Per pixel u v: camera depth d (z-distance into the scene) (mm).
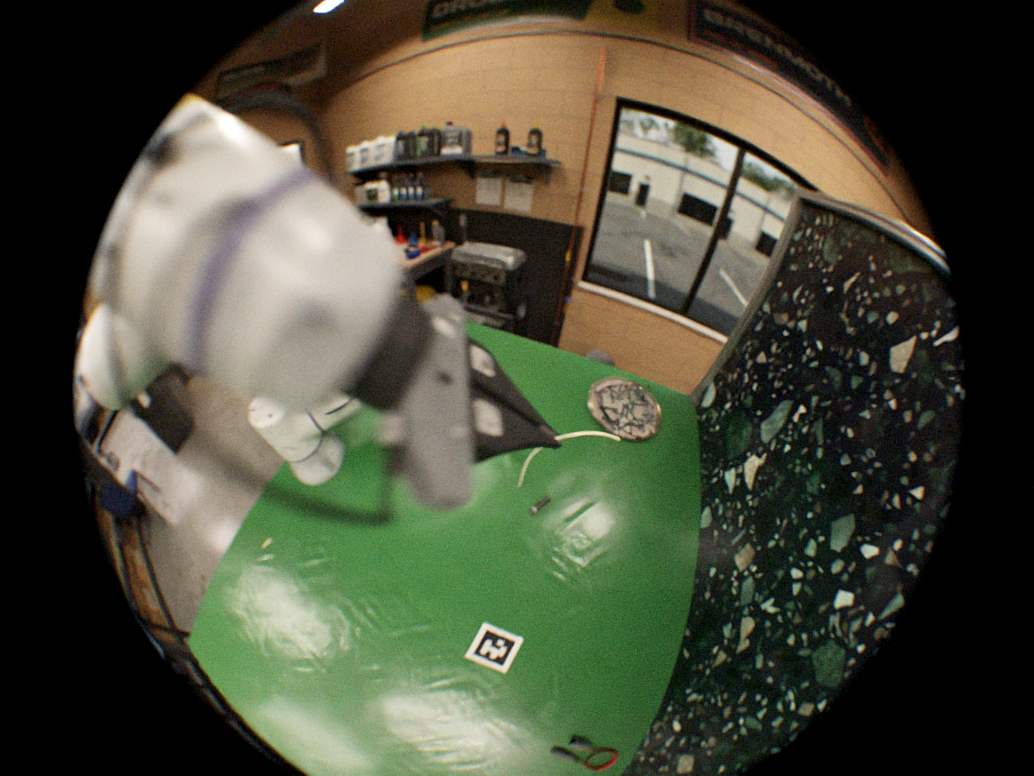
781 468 389
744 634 240
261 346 56
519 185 1597
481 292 1848
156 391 830
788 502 328
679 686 274
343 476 651
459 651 394
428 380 122
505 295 1780
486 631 437
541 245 1883
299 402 77
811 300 365
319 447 593
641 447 820
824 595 126
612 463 774
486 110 1214
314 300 55
